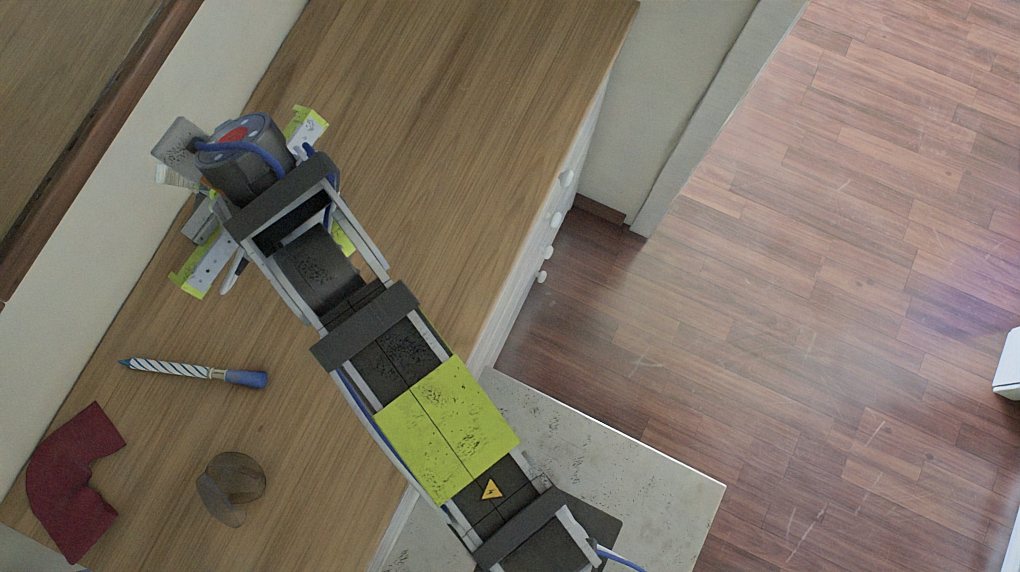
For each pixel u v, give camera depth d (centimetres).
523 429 96.3
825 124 203.3
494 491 49.4
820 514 178.5
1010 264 193.7
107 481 93.3
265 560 91.1
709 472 180.8
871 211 197.2
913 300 191.3
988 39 209.8
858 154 201.2
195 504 92.7
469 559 92.4
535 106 106.0
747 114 204.0
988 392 185.7
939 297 191.6
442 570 92.1
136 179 90.4
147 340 97.7
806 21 211.1
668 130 142.3
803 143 201.9
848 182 199.2
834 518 178.3
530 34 108.8
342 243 56.0
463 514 49.0
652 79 128.9
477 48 108.2
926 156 201.1
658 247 194.7
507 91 106.6
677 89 128.3
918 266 193.6
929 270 193.3
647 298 191.3
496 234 101.3
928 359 187.6
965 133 202.8
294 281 48.9
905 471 181.0
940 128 203.1
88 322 93.8
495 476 49.5
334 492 93.0
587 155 168.6
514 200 102.5
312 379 96.5
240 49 99.3
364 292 50.2
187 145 53.6
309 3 110.0
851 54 208.5
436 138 104.8
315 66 107.5
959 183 199.2
